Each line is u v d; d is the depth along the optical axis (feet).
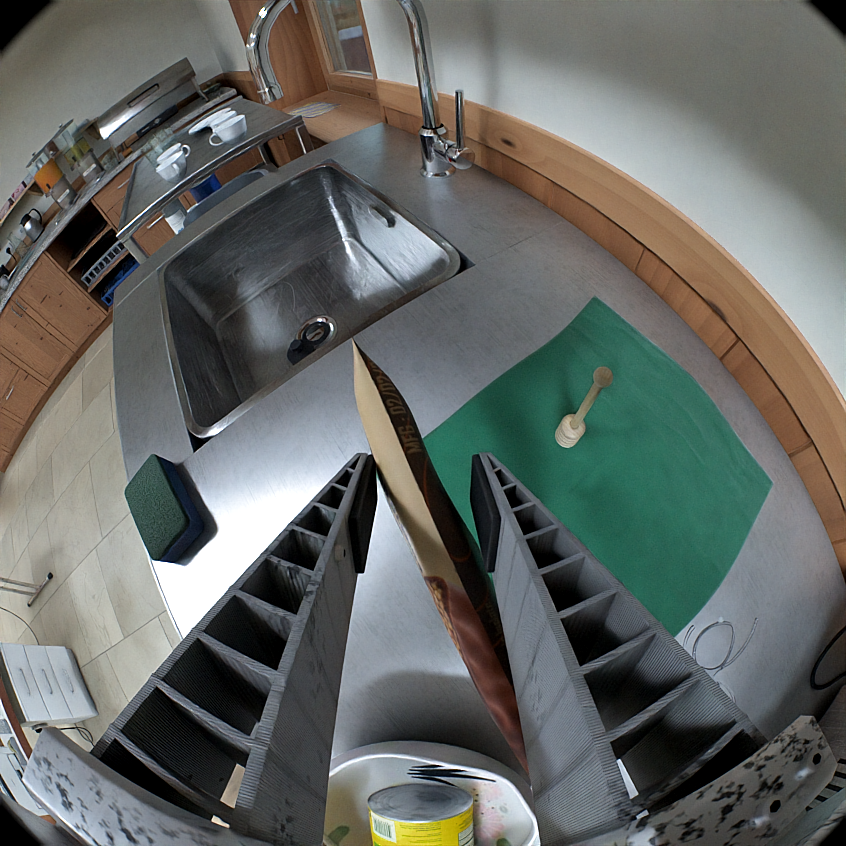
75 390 5.401
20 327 3.733
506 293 1.180
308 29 2.671
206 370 1.556
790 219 0.500
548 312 1.138
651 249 1.078
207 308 1.969
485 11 0.706
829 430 0.666
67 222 3.351
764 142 0.409
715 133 0.534
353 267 2.127
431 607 0.867
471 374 1.084
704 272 0.920
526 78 0.924
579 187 1.169
